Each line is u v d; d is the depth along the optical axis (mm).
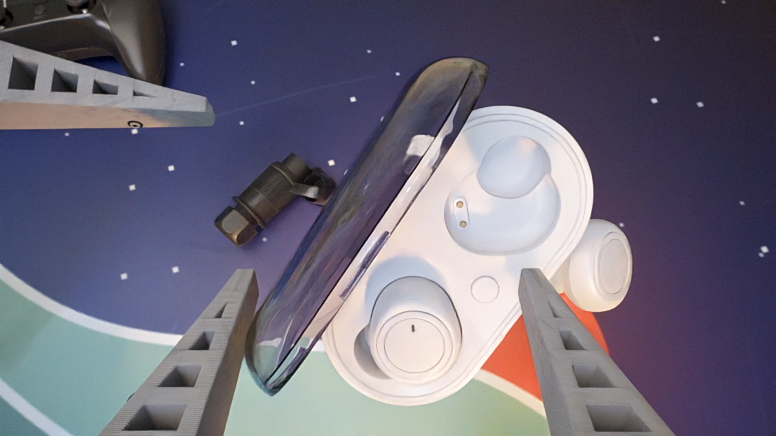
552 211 133
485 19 485
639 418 93
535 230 136
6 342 408
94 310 414
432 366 131
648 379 390
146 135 458
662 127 450
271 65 476
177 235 431
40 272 424
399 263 133
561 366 102
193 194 441
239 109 463
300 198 438
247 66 476
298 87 469
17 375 401
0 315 414
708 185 433
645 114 453
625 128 450
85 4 436
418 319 128
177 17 493
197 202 439
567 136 125
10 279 423
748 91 458
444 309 128
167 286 418
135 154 453
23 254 429
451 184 128
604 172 439
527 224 136
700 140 445
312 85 469
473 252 132
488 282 132
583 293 139
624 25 480
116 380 398
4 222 437
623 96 459
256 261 423
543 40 477
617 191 434
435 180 128
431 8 490
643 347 397
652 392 387
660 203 430
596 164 441
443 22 485
